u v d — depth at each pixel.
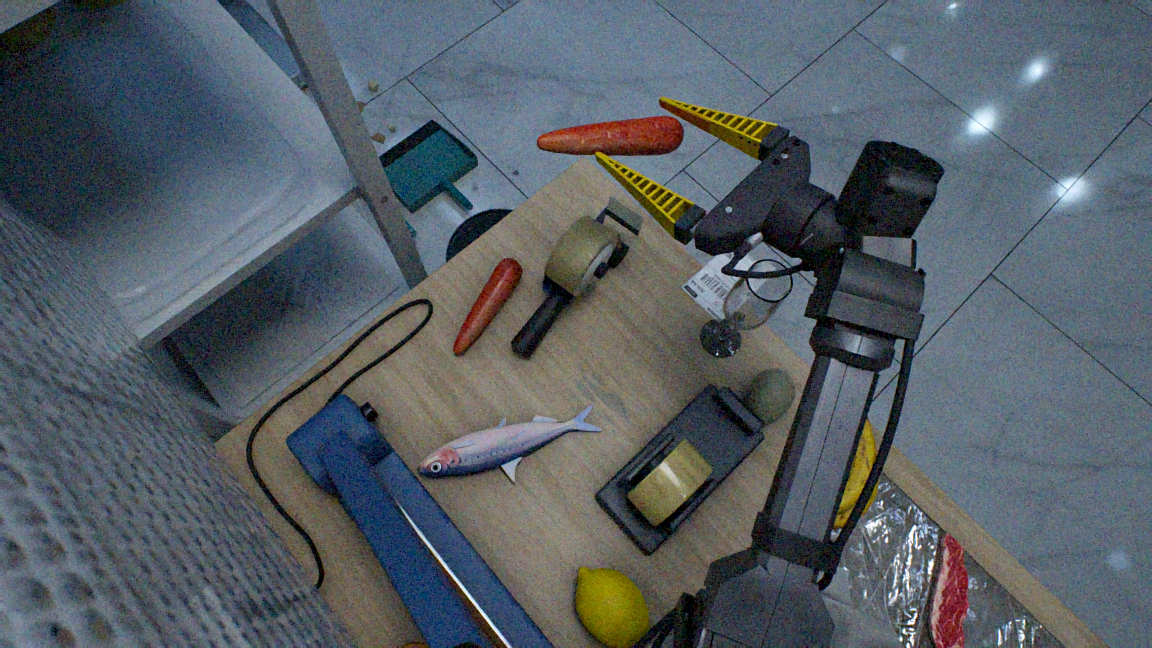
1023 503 1.581
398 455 0.839
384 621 0.794
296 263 1.209
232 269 0.775
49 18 0.895
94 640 0.141
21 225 0.299
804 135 1.957
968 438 1.636
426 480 0.855
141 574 0.175
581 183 1.020
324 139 0.842
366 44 2.056
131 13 0.889
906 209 0.457
